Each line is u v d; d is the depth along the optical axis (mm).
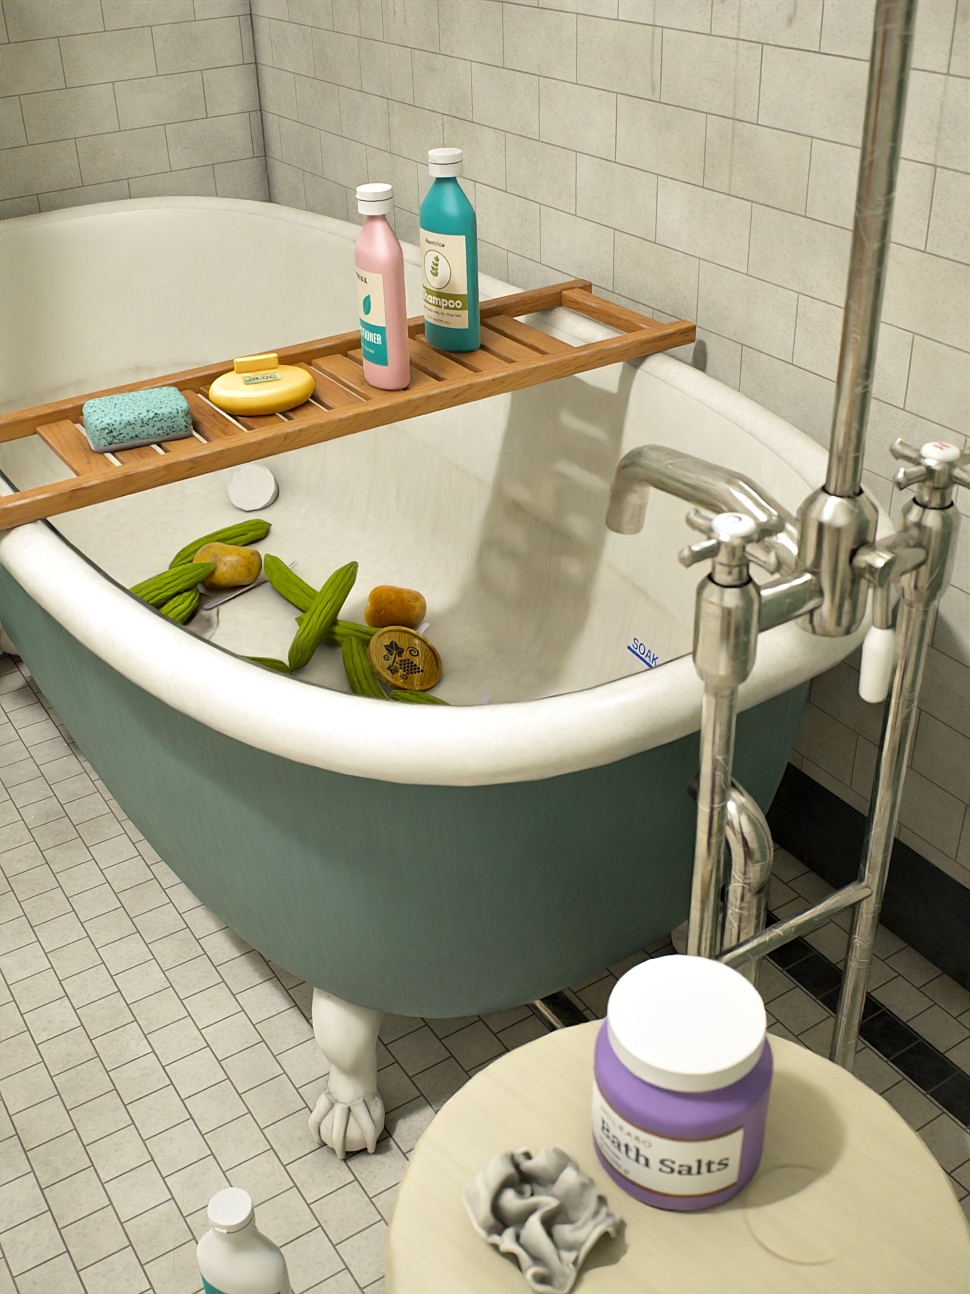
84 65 2110
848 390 761
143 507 2182
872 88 680
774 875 1639
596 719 903
